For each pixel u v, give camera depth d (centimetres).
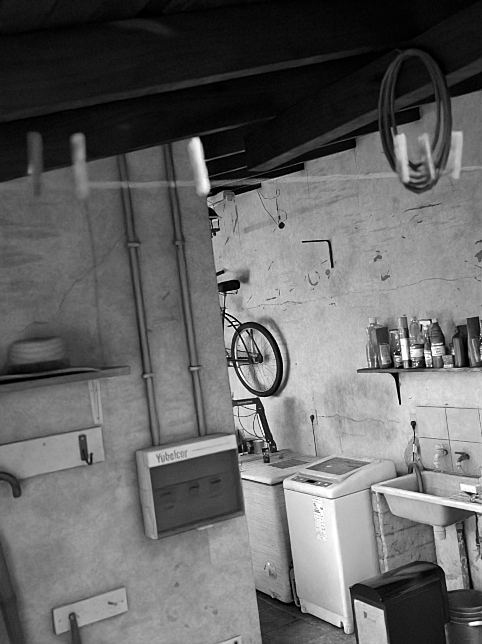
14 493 190.0
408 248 461.9
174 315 224.6
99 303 212.3
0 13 121.1
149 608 213.5
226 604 226.7
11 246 200.3
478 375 423.7
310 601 469.6
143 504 212.7
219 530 227.3
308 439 578.6
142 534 214.0
